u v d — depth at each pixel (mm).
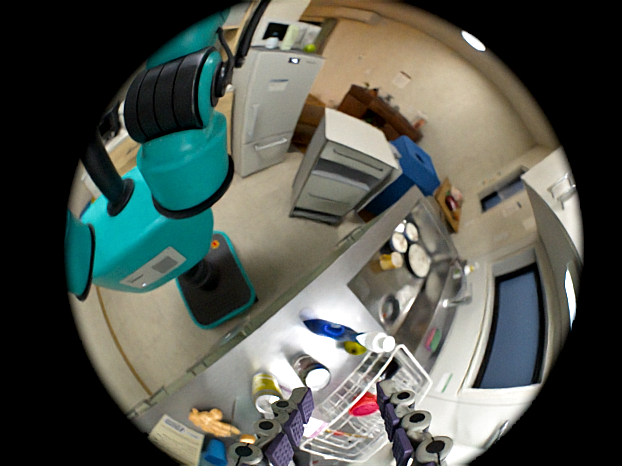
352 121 846
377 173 898
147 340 603
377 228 620
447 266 819
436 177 1235
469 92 784
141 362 473
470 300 538
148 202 160
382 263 800
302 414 66
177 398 176
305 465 152
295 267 1327
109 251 100
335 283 482
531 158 476
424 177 1184
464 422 138
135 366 407
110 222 107
